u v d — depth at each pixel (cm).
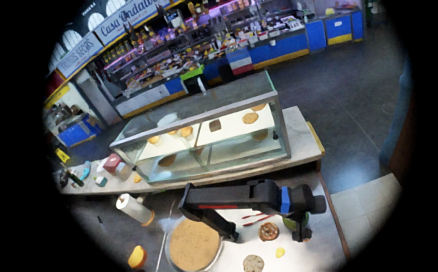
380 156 143.0
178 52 554.1
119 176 111.7
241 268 57.1
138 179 99.6
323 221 60.9
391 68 248.1
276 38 407.8
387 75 238.7
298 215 40.7
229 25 499.8
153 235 82.5
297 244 57.8
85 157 448.8
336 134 197.2
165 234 81.6
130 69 587.3
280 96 315.3
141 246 77.9
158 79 472.0
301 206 35.0
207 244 70.4
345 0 383.0
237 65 384.9
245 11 473.7
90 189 111.0
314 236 57.6
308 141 78.2
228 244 67.9
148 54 555.0
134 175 106.4
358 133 182.9
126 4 321.2
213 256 64.6
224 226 58.2
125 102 531.4
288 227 60.3
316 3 571.7
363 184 135.1
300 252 54.6
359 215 115.7
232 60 378.1
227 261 61.3
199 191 45.2
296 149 77.4
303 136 82.0
